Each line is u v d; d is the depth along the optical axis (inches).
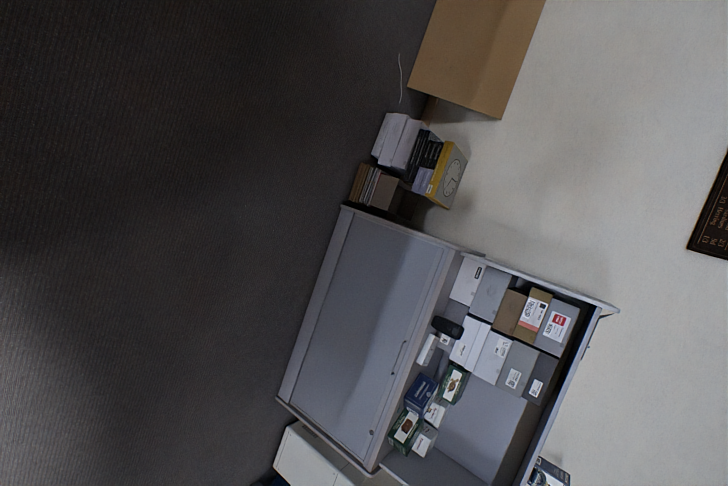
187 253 49.99
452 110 87.25
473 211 82.10
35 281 36.64
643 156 66.22
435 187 70.06
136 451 54.12
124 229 42.07
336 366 73.75
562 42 75.57
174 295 50.52
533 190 75.75
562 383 56.92
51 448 43.55
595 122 70.89
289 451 85.44
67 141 34.96
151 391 52.72
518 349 61.32
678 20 65.36
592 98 71.58
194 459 65.26
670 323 61.80
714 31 62.38
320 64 58.05
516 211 77.15
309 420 75.49
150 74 38.85
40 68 31.65
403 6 70.20
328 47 58.19
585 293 68.92
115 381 47.54
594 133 70.80
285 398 78.90
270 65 50.61
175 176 44.94
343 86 64.15
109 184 39.21
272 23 48.63
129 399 50.16
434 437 76.87
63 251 37.78
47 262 36.94
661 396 61.43
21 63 30.56
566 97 74.12
